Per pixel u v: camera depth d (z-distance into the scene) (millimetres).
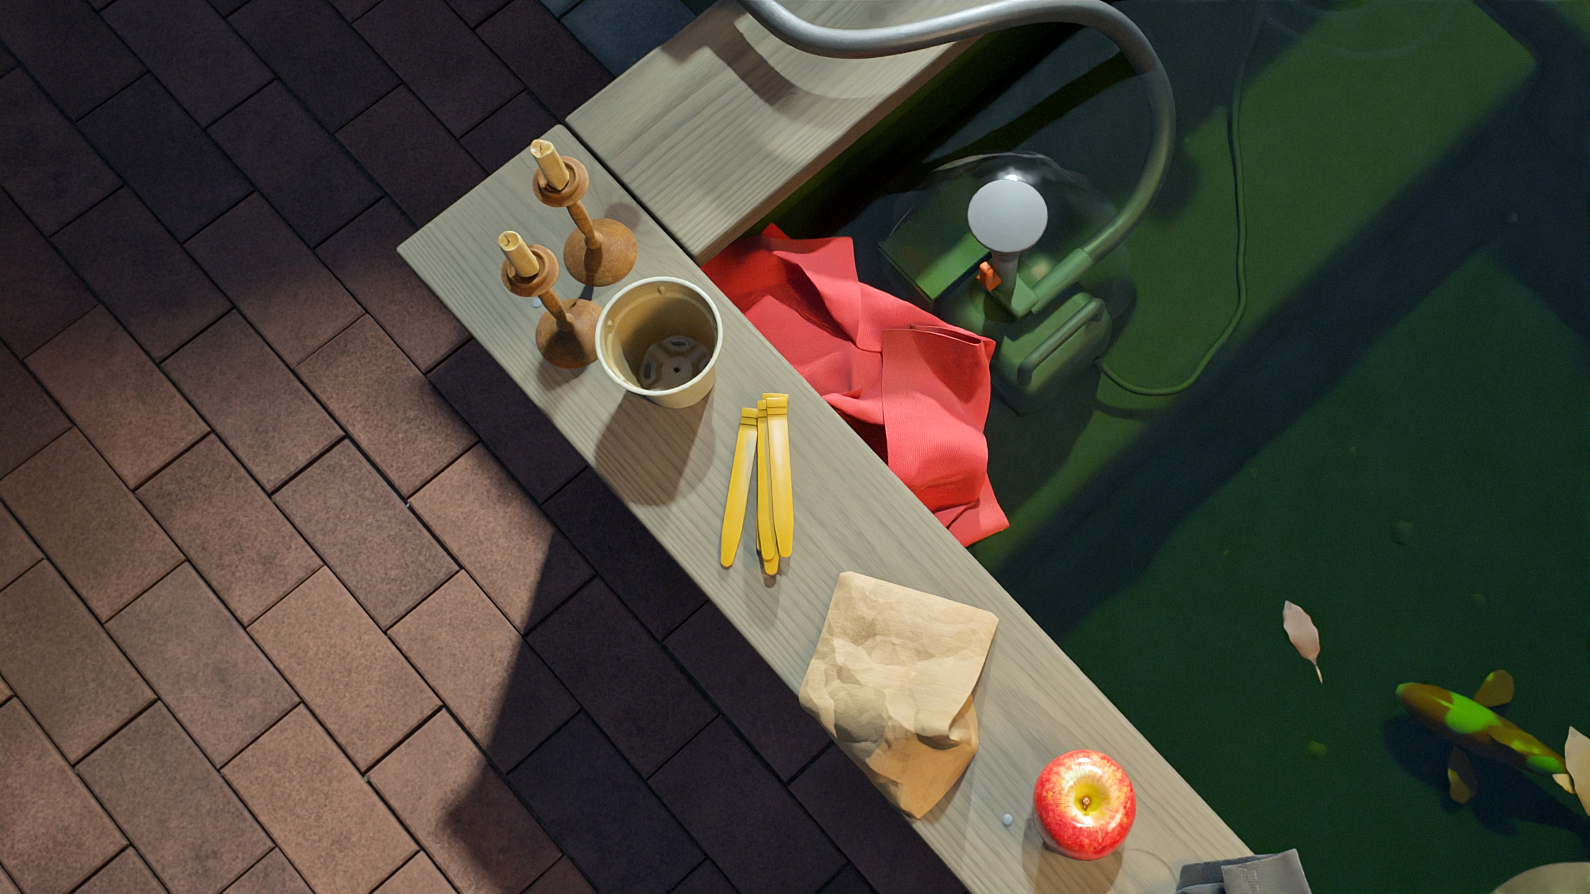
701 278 1326
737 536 1257
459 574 1818
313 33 2021
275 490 1853
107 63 2007
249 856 1727
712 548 1258
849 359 1371
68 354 1895
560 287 1323
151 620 1802
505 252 1133
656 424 1288
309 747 1761
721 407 1293
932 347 1373
